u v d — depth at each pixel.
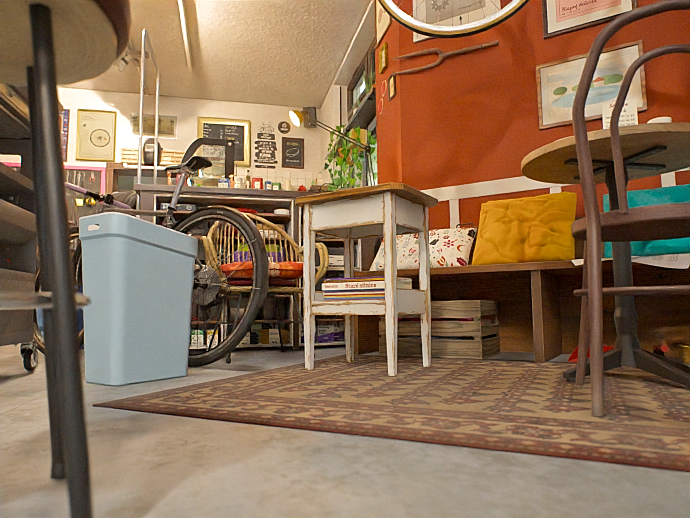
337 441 0.911
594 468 0.746
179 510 0.605
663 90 2.716
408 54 3.502
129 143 6.336
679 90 2.678
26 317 1.950
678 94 2.678
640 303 2.382
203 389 1.486
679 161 1.679
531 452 0.817
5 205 1.757
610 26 1.137
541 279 2.175
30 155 2.066
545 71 3.040
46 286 0.707
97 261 1.654
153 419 1.108
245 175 6.629
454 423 1.022
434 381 1.602
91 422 1.085
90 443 0.913
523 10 3.151
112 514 0.595
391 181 3.723
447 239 2.752
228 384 1.580
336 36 5.106
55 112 0.542
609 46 2.875
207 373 1.895
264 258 2.038
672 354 2.299
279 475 0.728
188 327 1.831
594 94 2.887
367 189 1.819
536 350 2.141
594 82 2.892
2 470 0.763
